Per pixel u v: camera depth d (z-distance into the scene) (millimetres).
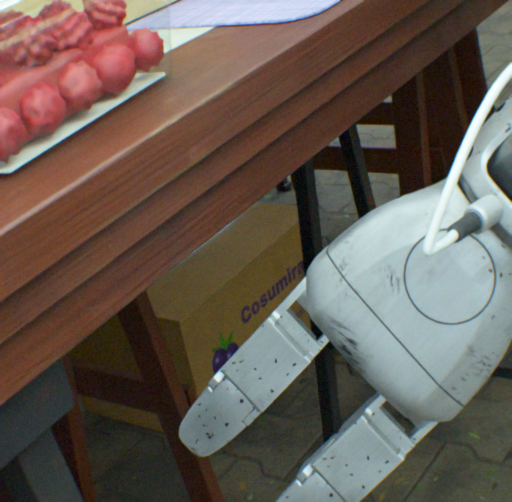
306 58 492
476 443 1607
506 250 427
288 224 1898
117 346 1791
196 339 1703
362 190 1492
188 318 1683
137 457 1771
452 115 1720
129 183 404
